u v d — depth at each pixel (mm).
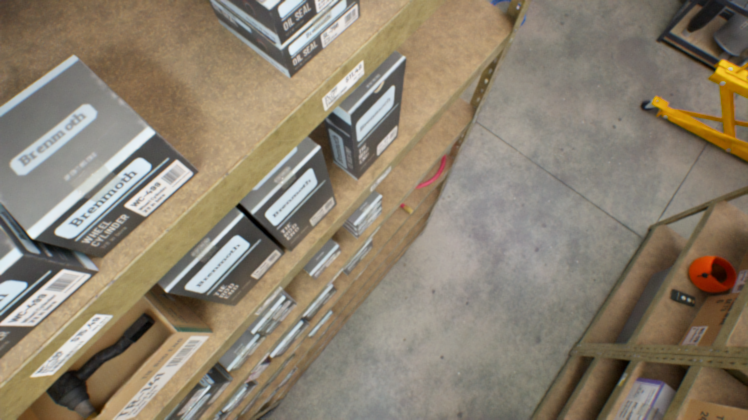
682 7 2630
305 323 1083
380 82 463
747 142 2394
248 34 311
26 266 216
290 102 313
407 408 1907
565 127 2431
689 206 2256
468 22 748
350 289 1497
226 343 567
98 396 528
